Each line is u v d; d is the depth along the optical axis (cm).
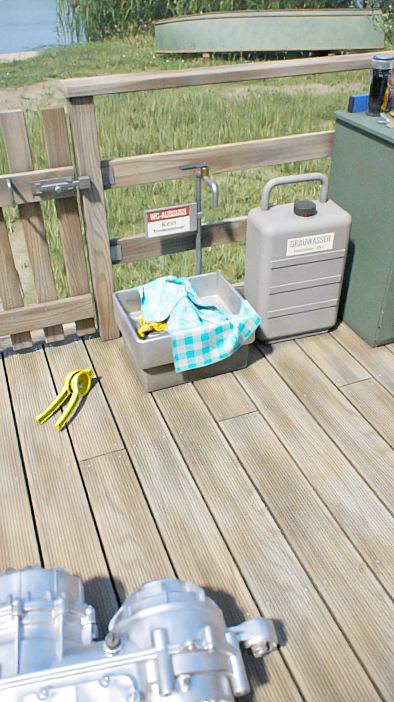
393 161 176.4
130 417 181.6
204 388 192.6
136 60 983.3
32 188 173.4
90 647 100.8
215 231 209.0
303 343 212.9
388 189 181.6
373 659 121.1
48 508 153.3
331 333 218.2
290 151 202.1
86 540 145.2
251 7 1195.7
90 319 210.0
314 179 191.5
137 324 200.5
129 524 149.0
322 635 125.2
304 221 186.6
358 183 195.3
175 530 147.5
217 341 186.2
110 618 128.7
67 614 105.8
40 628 101.6
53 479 161.3
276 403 186.4
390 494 156.1
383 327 203.2
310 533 146.3
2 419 181.3
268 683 117.5
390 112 195.0
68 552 142.4
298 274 196.2
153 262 358.9
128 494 156.9
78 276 198.4
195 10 1170.0
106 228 189.8
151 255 204.6
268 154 199.5
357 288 210.0
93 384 194.9
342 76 848.4
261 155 198.7
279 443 171.9
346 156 198.2
